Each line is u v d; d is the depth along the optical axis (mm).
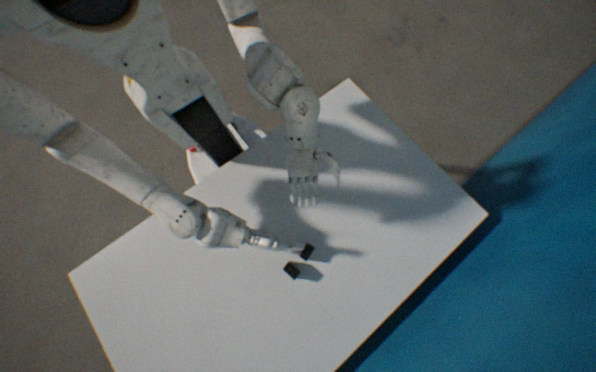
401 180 774
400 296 670
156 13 356
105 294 661
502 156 1437
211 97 586
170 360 617
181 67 472
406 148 808
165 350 624
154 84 462
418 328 631
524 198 829
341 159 793
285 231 720
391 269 691
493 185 1135
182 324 642
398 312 764
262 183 764
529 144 1282
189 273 681
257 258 695
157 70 440
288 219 731
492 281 590
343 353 627
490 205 970
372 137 819
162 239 708
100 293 662
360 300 666
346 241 713
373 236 719
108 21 332
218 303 659
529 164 1052
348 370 685
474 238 832
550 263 515
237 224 574
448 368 469
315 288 673
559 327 392
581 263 464
